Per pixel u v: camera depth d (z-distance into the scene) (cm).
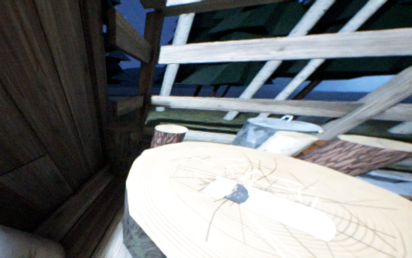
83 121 52.4
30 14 25.7
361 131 173.3
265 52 62.4
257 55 64.0
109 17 39.4
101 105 56.8
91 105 53.3
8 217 38.0
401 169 91.4
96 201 61.3
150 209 16.3
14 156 32.9
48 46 30.9
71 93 41.8
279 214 15.0
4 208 35.9
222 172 23.6
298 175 23.0
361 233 13.9
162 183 20.7
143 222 14.8
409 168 92.7
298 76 180.0
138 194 18.5
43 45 29.7
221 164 26.0
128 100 71.2
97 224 51.1
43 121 36.7
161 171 23.6
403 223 15.0
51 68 33.3
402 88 56.6
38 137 37.2
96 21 38.2
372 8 129.9
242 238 13.3
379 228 14.4
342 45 54.5
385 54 52.9
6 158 31.4
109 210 56.9
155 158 27.9
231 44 63.9
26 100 30.7
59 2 29.4
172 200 17.6
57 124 41.5
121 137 53.1
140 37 57.1
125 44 48.8
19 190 38.0
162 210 16.2
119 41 44.9
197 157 28.5
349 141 43.7
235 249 12.4
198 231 13.9
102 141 73.8
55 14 29.5
